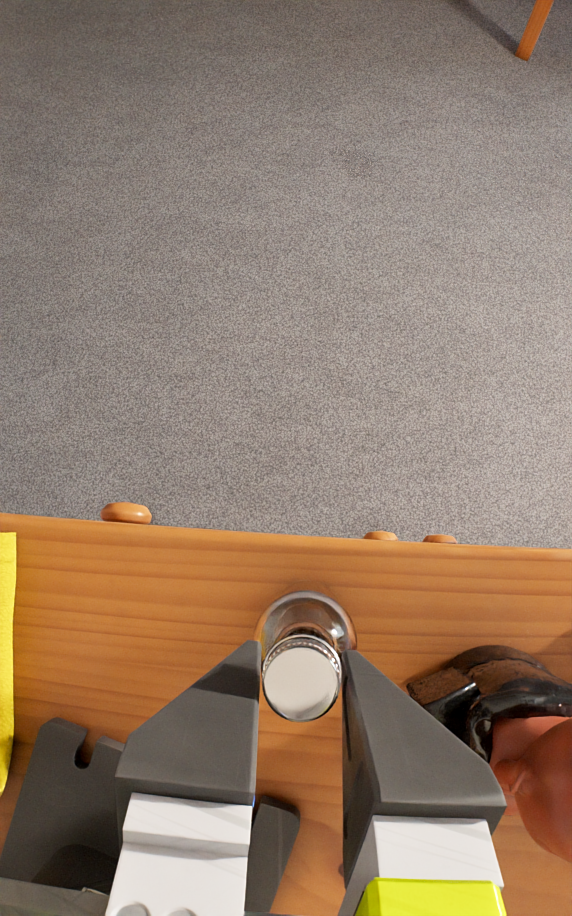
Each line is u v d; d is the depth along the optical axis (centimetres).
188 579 28.3
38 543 28.9
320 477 113.1
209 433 115.6
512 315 116.4
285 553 28.2
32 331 121.2
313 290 119.3
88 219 124.8
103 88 130.8
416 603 27.5
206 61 130.5
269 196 123.3
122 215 124.5
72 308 121.5
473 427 113.1
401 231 120.5
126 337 119.8
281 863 24.9
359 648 27.4
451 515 110.7
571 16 128.4
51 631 28.2
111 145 127.8
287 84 128.1
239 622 27.8
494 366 114.9
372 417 114.5
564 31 127.6
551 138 122.7
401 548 28.1
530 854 25.3
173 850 9.9
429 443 113.1
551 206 119.9
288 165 124.4
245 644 16.2
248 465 114.2
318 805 26.2
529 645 26.9
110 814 25.7
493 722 19.8
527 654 26.3
